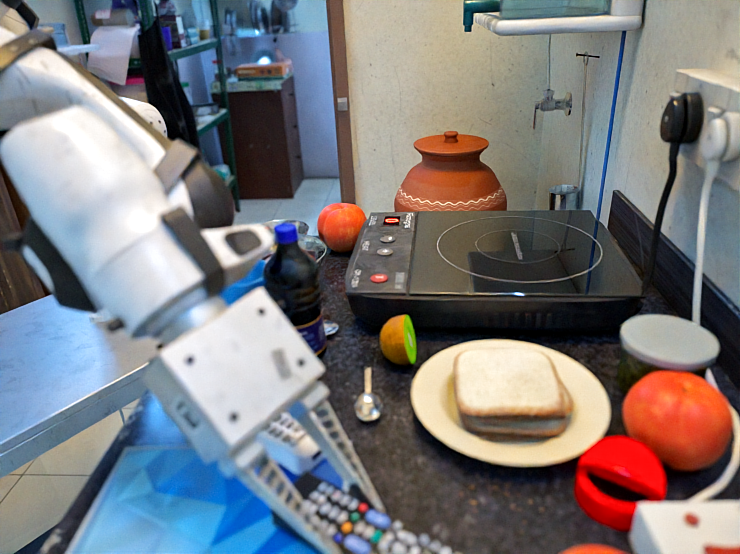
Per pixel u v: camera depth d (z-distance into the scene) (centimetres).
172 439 55.1
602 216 101.8
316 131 405.0
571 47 119.9
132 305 39.0
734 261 60.0
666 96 75.5
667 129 61.1
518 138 149.1
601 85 101.3
